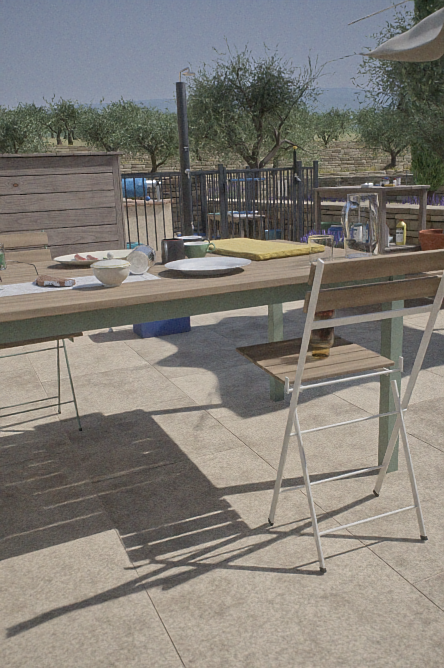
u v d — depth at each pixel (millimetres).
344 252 2131
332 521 1781
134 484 2049
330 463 2137
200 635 1359
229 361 3368
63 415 2687
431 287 1506
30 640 1366
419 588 1481
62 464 2218
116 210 4525
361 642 1319
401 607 1419
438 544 1650
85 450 2326
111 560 1643
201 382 3042
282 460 1633
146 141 24673
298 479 2034
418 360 1624
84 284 1691
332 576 1538
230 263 1884
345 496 1915
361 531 1725
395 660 1267
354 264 1368
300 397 2779
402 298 1488
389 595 1461
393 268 1421
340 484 1990
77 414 2494
